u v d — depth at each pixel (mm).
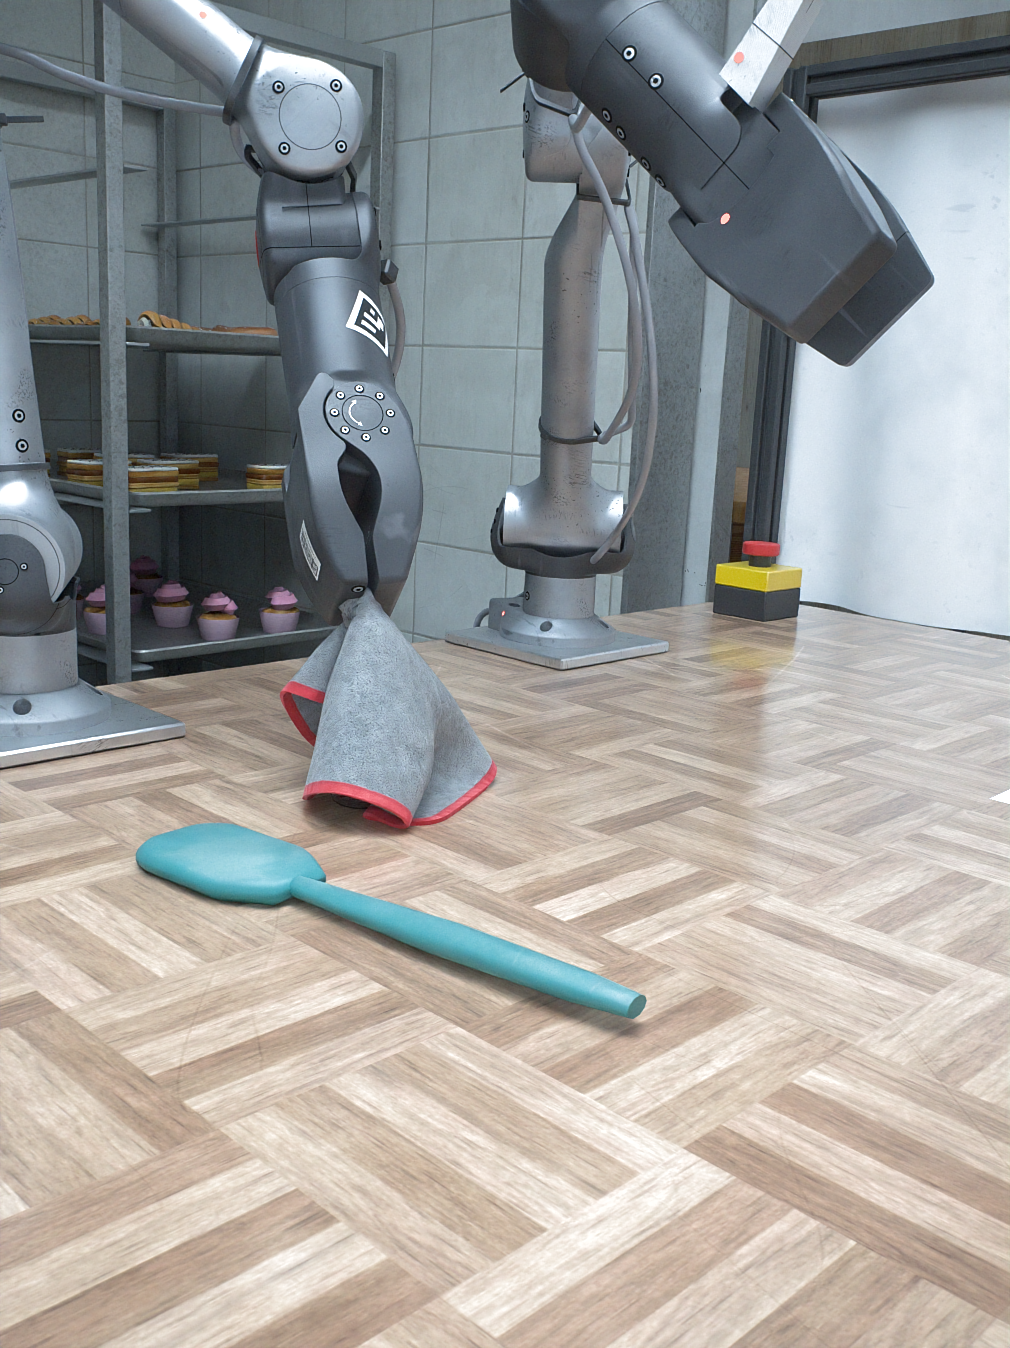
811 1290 355
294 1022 487
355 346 764
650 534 1805
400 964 540
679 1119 435
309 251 794
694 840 706
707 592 1867
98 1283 344
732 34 1727
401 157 1991
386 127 1954
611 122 687
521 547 1168
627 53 663
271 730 883
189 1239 363
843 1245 374
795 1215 387
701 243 653
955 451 1384
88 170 1726
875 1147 424
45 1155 398
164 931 560
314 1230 369
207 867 603
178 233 2417
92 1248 357
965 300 1357
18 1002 492
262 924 572
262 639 1985
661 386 1762
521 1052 473
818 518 1533
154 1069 450
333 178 826
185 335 1795
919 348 1396
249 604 2292
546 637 1156
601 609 1831
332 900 576
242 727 887
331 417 731
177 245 2424
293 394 767
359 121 782
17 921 563
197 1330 329
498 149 1855
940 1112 447
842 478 1507
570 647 1157
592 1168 405
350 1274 352
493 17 1830
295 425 762
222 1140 410
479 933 536
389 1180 394
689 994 525
